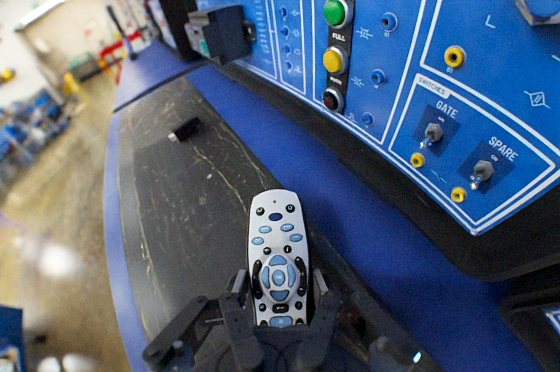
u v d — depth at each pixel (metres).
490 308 0.116
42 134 2.151
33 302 0.770
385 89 0.145
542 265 0.063
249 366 0.059
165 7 0.385
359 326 0.105
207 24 0.231
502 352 0.088
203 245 0.201
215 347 0.140
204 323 0.107
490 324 0.108
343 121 0.217
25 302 0.763
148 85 0.525
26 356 0.531
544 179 0.062
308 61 0.205
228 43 0.268
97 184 1.389
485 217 0.110
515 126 0.069
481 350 0.097
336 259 0.177
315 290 0.138
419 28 0.090
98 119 2.244
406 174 0.173
